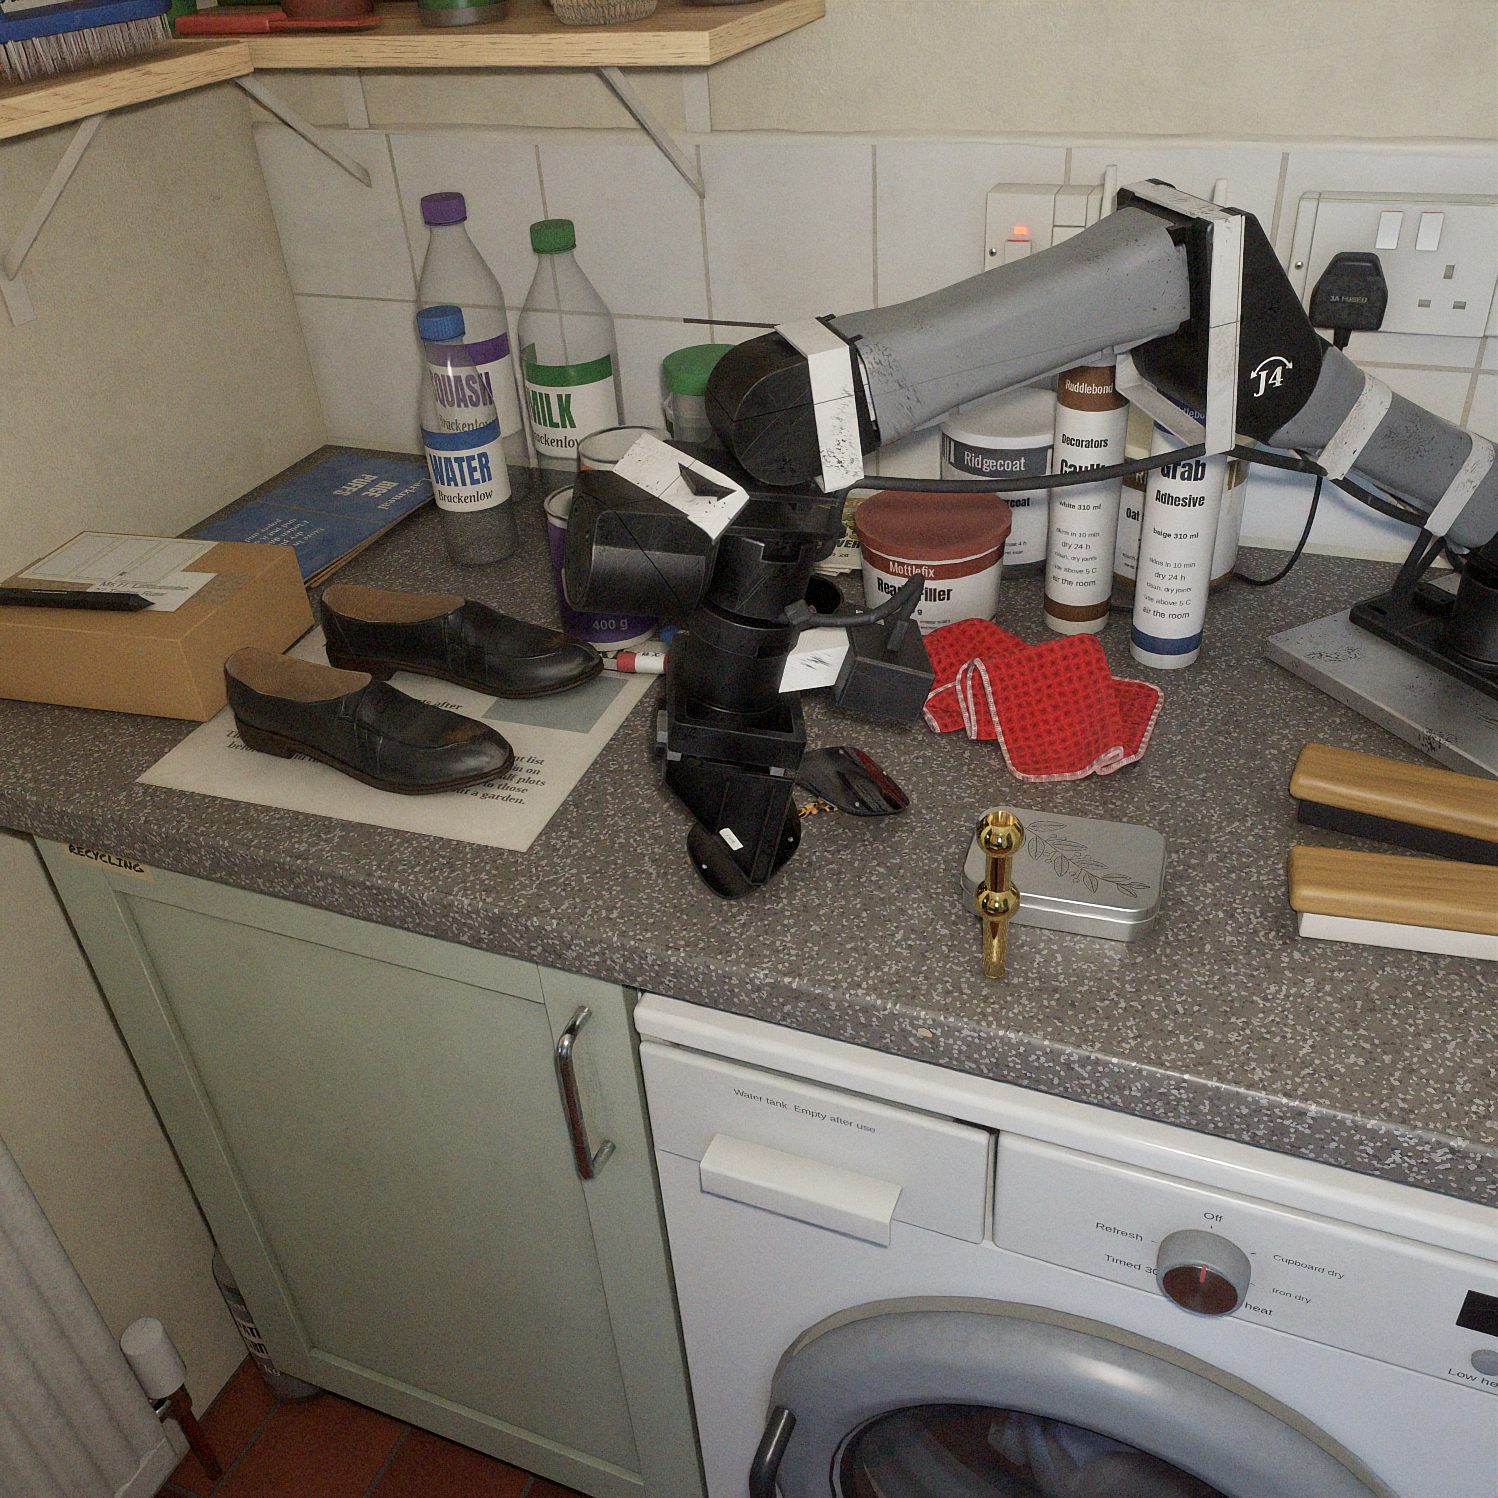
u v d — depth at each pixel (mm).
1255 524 1120
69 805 927
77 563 1072
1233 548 1054
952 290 684
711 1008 821
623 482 689
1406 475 789
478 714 985
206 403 1286
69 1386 1200
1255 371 701
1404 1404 756
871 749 920
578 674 995
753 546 689
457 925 830
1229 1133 681
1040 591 1085
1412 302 957
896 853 828
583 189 1185
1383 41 915
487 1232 1093
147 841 910
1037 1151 753
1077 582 1001
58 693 1025
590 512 665
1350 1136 653
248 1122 1146
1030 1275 820
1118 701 943
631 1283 1035
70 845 998
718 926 784
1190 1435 785
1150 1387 792
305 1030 1030
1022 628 1040
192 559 1065
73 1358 1198
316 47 973
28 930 1198
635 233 1189
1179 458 709
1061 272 668
